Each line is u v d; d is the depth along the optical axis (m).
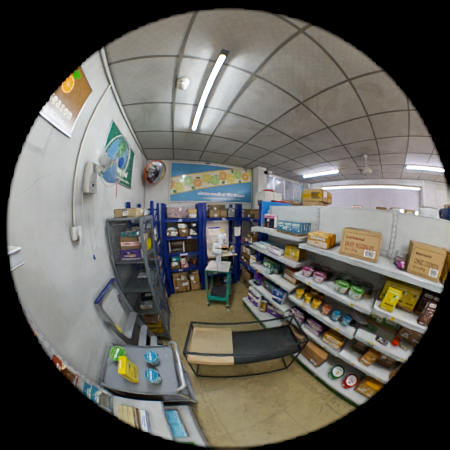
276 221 1.664
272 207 2.069
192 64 0.380
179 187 2.604
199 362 0.649
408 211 0.348
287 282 1.442
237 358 0.753
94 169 0.528
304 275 1.144
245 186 3.251
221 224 3.147
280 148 1.916
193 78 0.542
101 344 0.335
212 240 3.110
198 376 0.750
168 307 1.800
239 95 0.799
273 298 1.583
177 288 2.443
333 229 1.108
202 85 0.645
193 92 0.724
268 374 0.764
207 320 1.759
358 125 0.663
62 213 0.305
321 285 0.937
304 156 2.052
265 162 2.705
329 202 1.423
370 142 0.804
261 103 0.891
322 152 1.693
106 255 0.842
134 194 1.712
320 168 2.480
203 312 1.949
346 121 0.718
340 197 3.253
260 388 0.583
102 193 0.781
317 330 0.855
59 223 0.281
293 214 1.659
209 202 2.946
